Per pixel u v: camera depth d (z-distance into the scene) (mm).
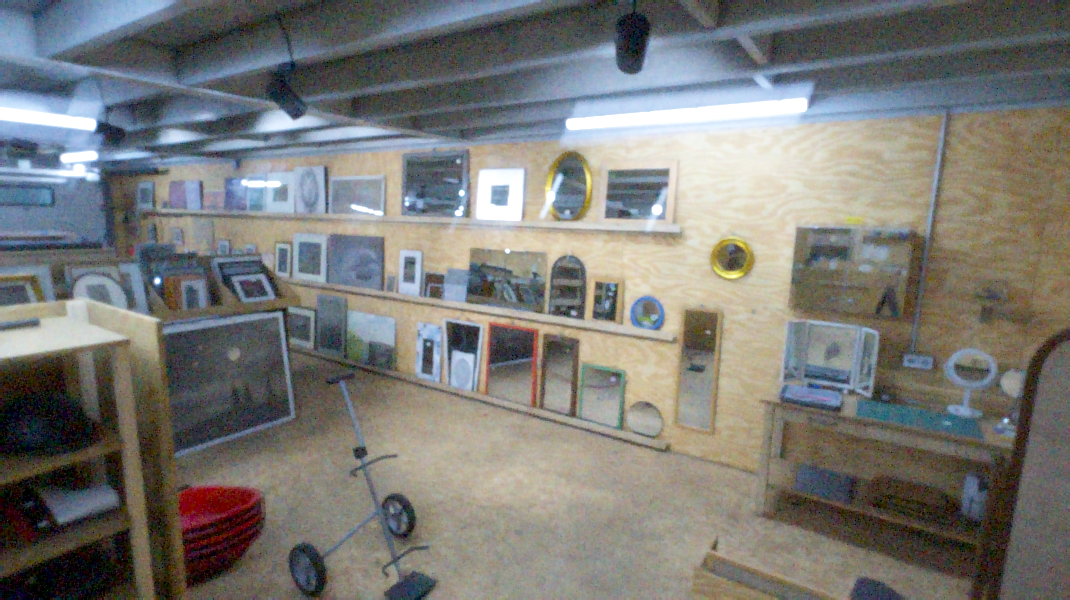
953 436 2705
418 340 5616
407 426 4575
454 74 2619
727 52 2462
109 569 1595
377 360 5996
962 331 3106
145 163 8567
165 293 4142
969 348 3097
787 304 3610
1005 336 3002
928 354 3209
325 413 4824
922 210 3141
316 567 2469
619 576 2735
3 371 1645
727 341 3863
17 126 4625
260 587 2597
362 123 3986
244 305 4402
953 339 3134
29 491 1559
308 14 2272
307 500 3380
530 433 4487
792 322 3383
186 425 3977
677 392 4101
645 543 3015
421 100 3545
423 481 3650
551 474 3789
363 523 2622
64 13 2244
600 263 4356
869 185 3271
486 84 3237
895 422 2846
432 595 2569
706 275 3890
